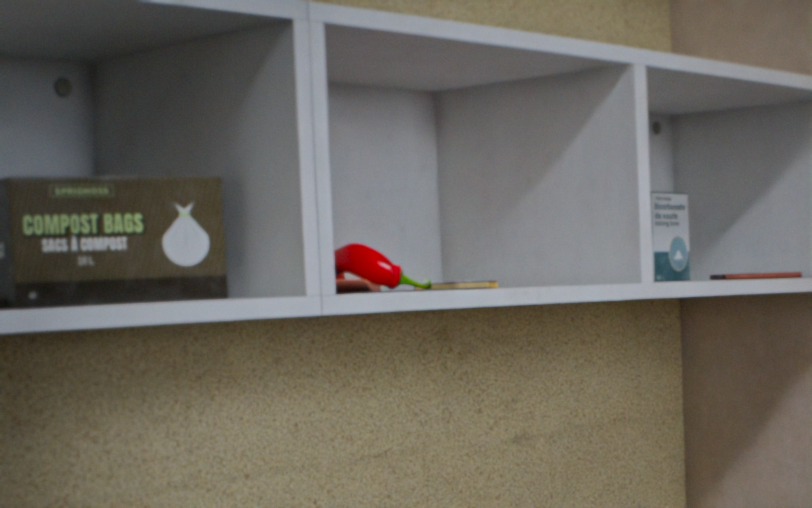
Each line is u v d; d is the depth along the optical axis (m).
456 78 1.858
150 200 1.392
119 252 1.377
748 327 2.344
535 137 1.883
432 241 1.984
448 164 1.972
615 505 2.315
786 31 2.245
